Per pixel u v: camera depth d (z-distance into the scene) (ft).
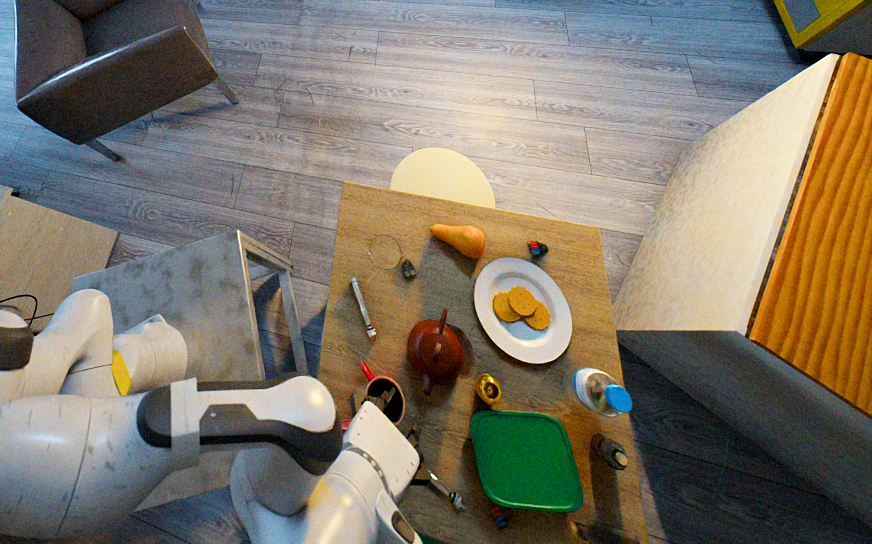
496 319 3.243
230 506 4.721
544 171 5.880
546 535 2.657
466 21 7.365
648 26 6.684
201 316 3.626
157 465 1.592
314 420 1.786
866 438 2.791
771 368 2.963
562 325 3.130
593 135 6.002
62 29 6.363
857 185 3.160
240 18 8.400
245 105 7.344
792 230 3.096
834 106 3.457
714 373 3.661
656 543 4.022
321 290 5.648
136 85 5.903
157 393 1.733
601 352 3.051
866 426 2.692
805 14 5.644
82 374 2.517
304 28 7.964
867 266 2.919
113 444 1.600
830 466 3.445
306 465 1.721
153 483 1.591
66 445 1.552
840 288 2.887
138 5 6.925
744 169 3.976
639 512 2.634
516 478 2.677
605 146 5.897
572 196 5.656
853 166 3.225
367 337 3.361
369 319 3.386
